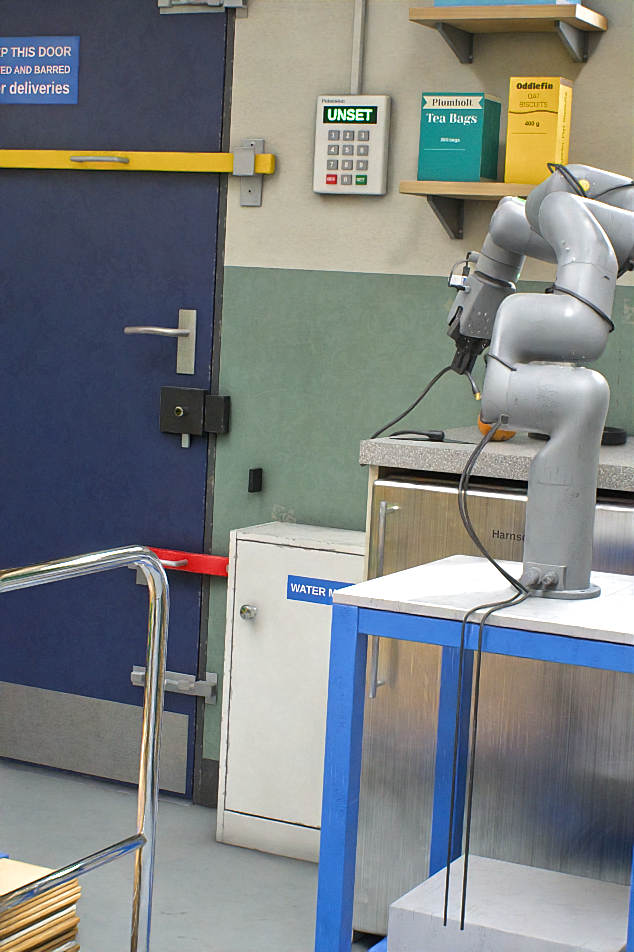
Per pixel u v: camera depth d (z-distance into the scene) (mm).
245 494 3924
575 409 2445
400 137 3693
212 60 3881
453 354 3676
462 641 2325
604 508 2925
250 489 3871
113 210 4025
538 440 3304
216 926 3295
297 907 3417
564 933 2446
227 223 3894
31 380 4162
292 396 3853
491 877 2663
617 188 2699
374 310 3750
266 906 3414
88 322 4078
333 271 3786
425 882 2626
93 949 3153
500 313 2521
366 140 3692
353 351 3779
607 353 3527
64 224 4088
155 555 2185
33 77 4096
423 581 2554
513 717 3024
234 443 3927
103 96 4014
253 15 3827
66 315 4104
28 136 4115
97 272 4056
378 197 3726
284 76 3804
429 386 3173
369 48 3710
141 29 3956
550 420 2464
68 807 3972
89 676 4150
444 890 2596
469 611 2337
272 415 3879
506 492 3012
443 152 3472
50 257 4112
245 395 3906
